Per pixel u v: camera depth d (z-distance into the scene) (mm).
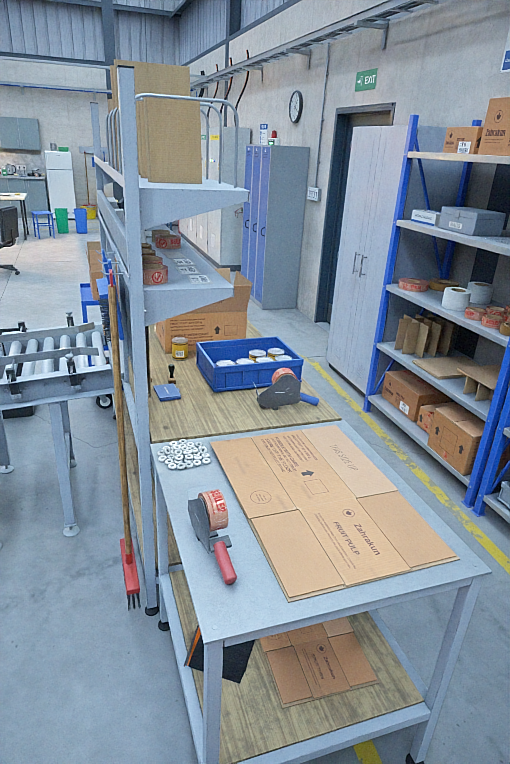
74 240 9650
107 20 11103
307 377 4415
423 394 3419
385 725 1474
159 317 1651
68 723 1720
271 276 6016
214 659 1108
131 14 11356
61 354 2319
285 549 1299
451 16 3391
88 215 12159
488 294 3098
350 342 4165
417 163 3256
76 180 12206
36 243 9204
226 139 7117
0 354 2659
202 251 8964
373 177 3632
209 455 1678
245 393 2134
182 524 1385
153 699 1808
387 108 4147
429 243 3531
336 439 1796
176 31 11752
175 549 2175
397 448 3426
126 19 11365
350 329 4149
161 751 1655
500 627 2159
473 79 3260
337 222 5370
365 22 3978
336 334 4388
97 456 3165
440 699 1500
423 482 3085
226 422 1904
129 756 1637
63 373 2195
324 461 1666
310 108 5446
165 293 1624
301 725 1458
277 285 6088
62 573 2307
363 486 1553
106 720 1735
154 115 1622
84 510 2703
